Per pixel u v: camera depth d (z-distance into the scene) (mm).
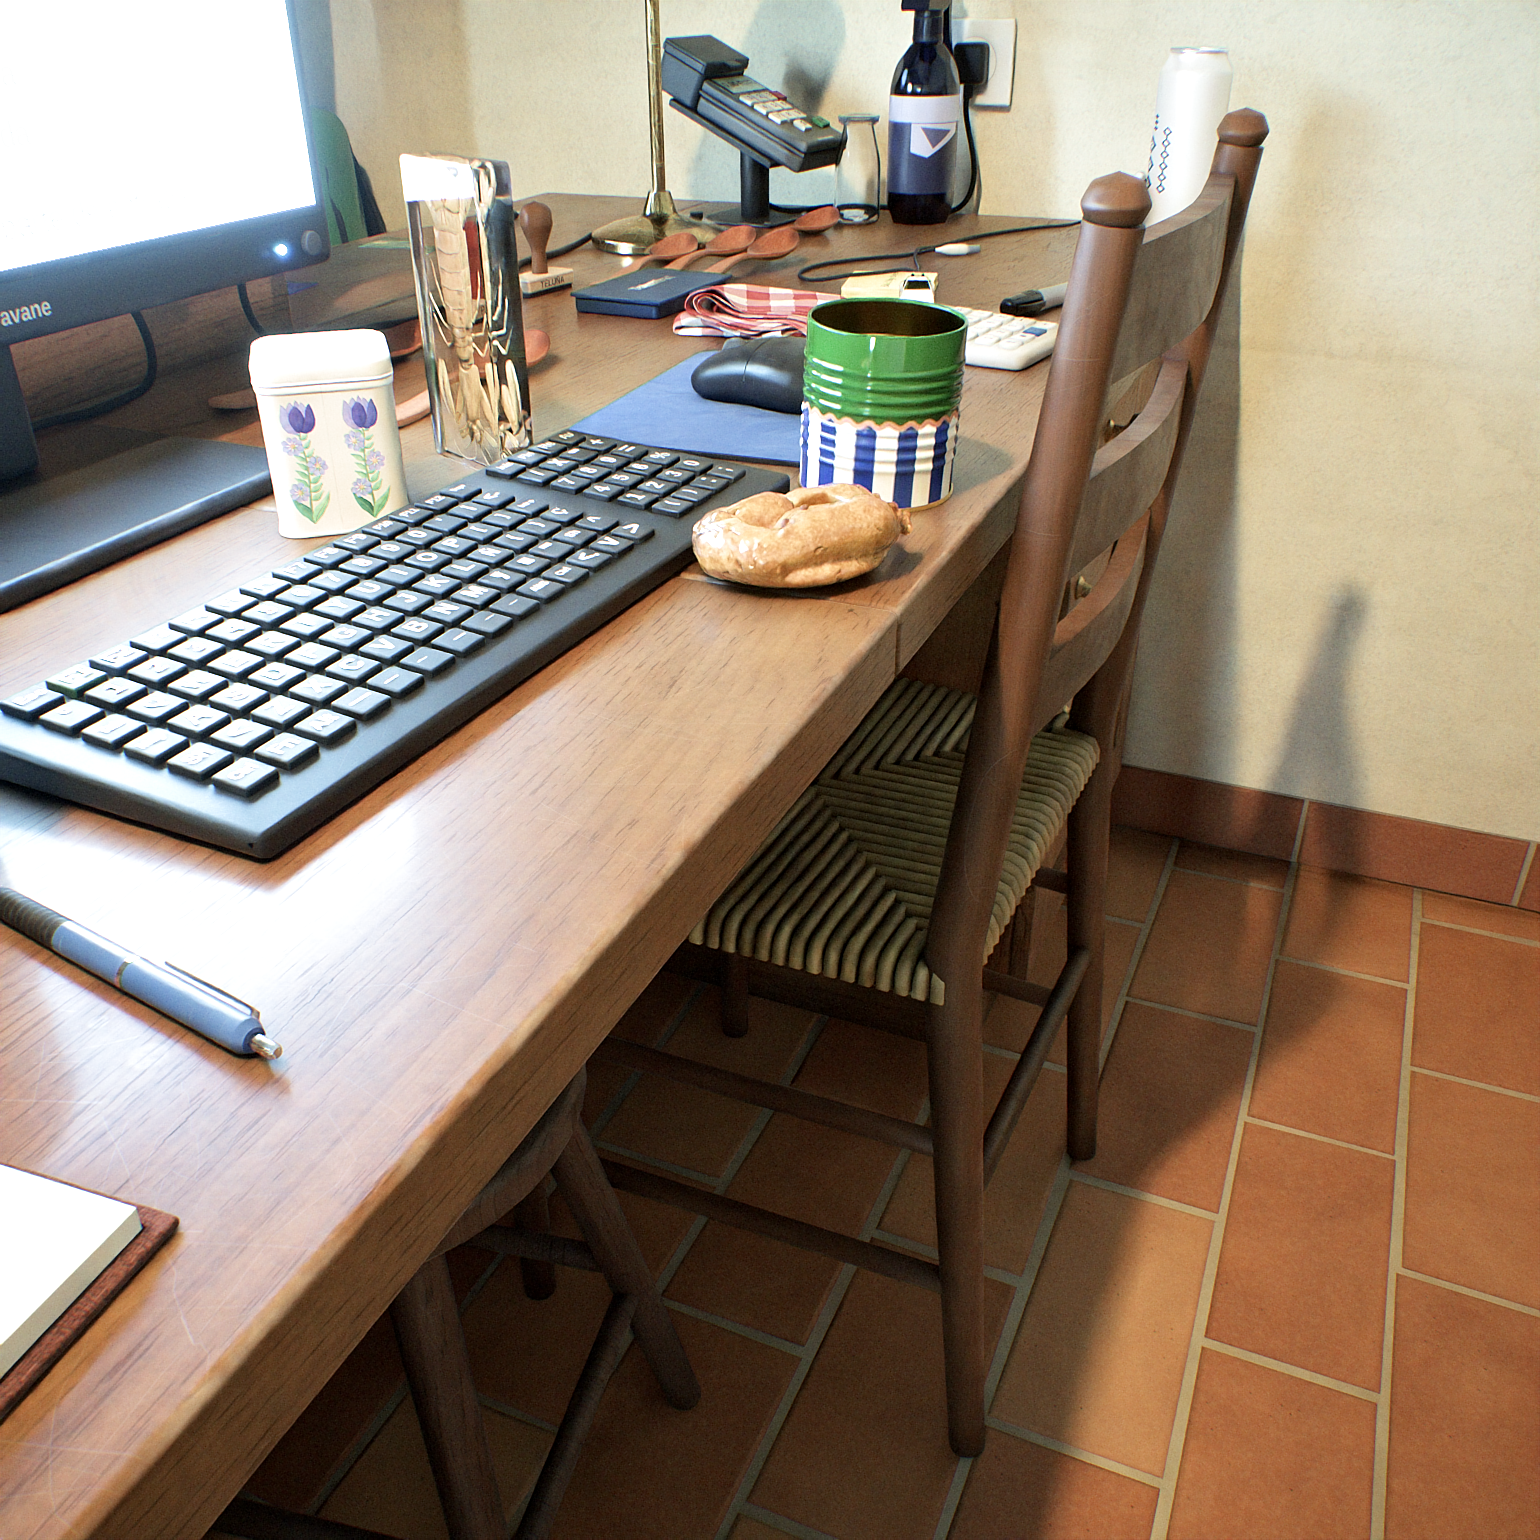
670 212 1405
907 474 711
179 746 476
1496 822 1682
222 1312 296
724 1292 1234
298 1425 1127
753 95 1486
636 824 462
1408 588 1601
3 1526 255
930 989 890
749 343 884
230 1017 364
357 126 1878
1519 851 1680
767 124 1463
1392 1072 1467
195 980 379
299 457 681
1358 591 1626
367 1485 1082
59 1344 285
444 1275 762
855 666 572
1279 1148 1376
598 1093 1455
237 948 406
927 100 1444
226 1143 338
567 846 451
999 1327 1199
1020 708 775
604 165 1763
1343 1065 1478
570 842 453
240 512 735
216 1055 366
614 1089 1461
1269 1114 1417
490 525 660
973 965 875
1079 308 664
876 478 710
